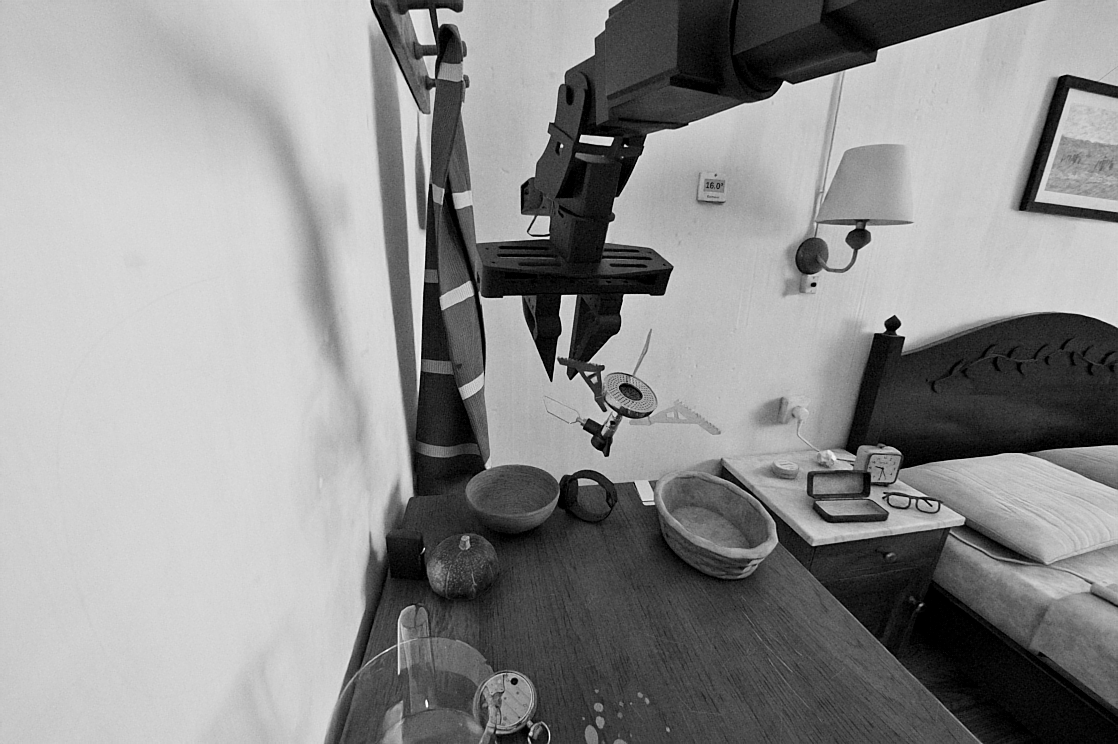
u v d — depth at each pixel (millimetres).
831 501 1031
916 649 1297
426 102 790
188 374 170
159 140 154
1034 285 1354
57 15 114
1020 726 1069
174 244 163
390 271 563
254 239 223
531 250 307
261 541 222
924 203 1188
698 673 348
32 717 104
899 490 1123
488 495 559
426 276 618
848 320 1255
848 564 995
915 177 1159
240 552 202
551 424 1172
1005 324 1300
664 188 1040
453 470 700
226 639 188
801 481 1161
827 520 976
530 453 1187
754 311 1186
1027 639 913
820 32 136
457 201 563
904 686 337
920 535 1015
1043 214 1278
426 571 452
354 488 387
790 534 1008
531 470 579
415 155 780
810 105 1046
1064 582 931
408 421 671
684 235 1085
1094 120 1195
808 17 133
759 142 1049
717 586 444
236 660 194
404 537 423
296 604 259
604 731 302
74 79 120
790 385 1283
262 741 212
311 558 285
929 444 1389
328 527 319
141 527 143
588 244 294
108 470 131
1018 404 1418
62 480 115
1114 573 960
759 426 1306
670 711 317
